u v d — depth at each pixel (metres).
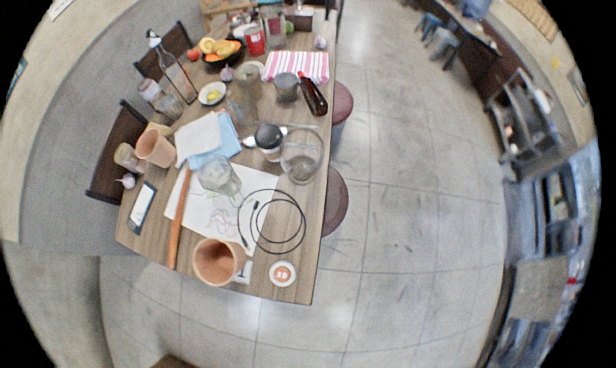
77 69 0.274
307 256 0.413
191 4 0.802
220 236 0.429
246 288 0.392
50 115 0.207
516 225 1.013
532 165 0.888
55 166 0.288
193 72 0.618
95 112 0.474
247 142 0.499
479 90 1.488
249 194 0.456
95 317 0.730
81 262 0.782
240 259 0.355
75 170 0.413
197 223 0.439
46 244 0.205
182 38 0.694
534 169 0.855
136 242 0.422
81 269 0.761
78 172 0.433
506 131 1.096
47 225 0.231
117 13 0.322
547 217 0.941
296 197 0.455
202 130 0.508
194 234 0.432
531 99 0.745
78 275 0.702
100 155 0.377
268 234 0.430
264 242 0.425
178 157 0.496
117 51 0.464
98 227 0.565
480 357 0.608
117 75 0.535
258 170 0.478
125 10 0.357
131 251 0.807
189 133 0.510
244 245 0.415
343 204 0.724
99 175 0.380
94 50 0.321
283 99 0.526
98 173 0.375
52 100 0.193
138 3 0.402
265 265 0.409
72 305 0.487
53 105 0.209
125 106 0.450
